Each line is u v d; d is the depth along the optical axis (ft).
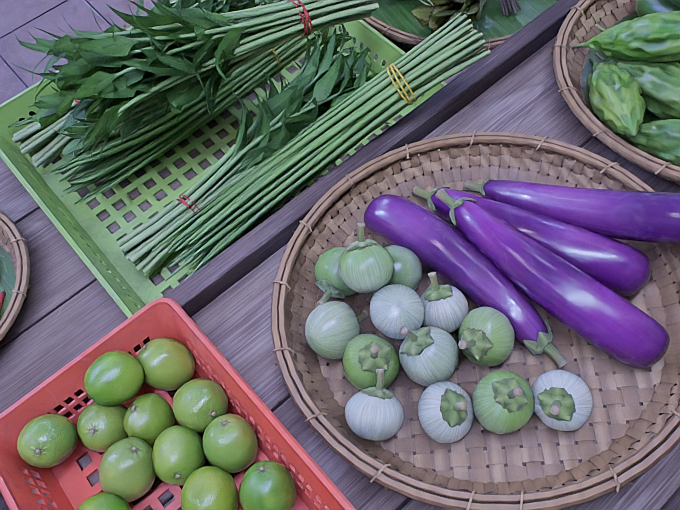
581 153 2.146
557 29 2.666
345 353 1.867
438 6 2.730
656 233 1.826
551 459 1.738
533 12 3.116
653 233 1.832
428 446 1.804
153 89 2.167
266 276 2.222
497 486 1.712
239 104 2.957
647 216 1.826
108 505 1.694
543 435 1.775
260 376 2.014
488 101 2.531
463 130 2.465
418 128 2.407
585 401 1.703
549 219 1.984
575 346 1.906
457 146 2.286
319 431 1.742
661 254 1.996
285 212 2.246
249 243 2.195
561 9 2.632
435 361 1.784
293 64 3.040
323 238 2.206
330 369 1.978
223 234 2.307
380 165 2.244
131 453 1.755
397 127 2.394
